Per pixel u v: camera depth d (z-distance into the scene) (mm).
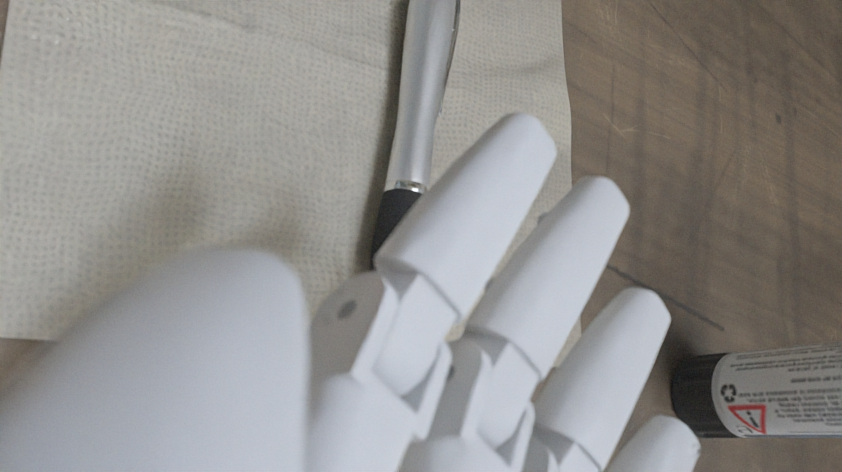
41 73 153
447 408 96
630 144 245
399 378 88
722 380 213
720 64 282
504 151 97
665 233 244
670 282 240
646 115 253
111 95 160
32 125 150
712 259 253
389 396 82
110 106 159
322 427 77
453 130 206
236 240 166
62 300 145
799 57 314
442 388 100
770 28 307
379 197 189
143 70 164
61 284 146
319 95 186
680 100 264
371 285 89
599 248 112
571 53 240
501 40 224
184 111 167
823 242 291
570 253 108
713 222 258
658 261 239
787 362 199
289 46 183
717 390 214
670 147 255
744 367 209
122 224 155
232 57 175
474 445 93
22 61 152
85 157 154
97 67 159
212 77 172
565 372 116
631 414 218
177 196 162
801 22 321
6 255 142
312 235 176
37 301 143
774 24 310
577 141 232
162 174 161
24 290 142
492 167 96
